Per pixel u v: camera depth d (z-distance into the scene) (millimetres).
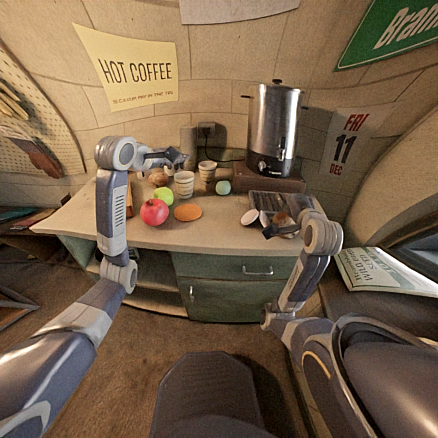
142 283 852
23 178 1074
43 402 162
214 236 569
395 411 106
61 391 174
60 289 1201
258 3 515
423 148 675
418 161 678
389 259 710
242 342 1008
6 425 144
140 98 714
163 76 643
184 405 594
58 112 758
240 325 1124
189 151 821
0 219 1089
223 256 599
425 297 662
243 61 592
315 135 784
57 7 580
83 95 706
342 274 695
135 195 754
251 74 623
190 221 623
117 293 319
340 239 247
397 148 740
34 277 1291
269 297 791
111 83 665
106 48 602
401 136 737
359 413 118
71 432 728
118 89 679
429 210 689
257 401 608
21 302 1116
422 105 677
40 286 1224
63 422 746
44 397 162
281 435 701
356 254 739
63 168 967
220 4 519
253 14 524
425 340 462
